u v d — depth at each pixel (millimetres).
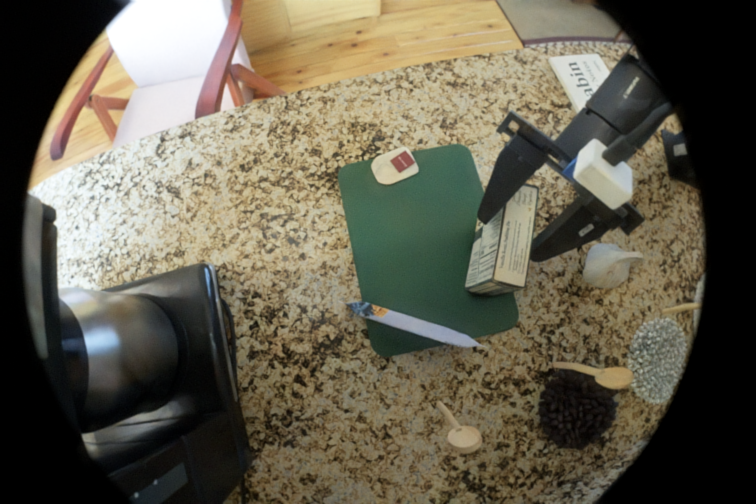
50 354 127
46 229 143
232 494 320
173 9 833
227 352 331
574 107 411
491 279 275
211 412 302
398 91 422
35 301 125
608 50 439
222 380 312
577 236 256
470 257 368
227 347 336
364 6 1365
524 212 287
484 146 402
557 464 318
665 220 375
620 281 322
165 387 284
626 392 331
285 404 341
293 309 363
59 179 412
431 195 385
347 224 380
